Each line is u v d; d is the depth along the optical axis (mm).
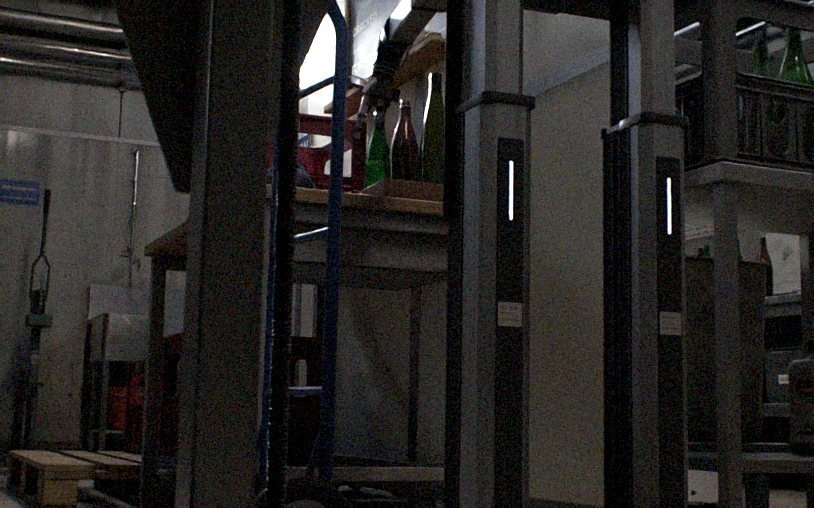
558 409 2403
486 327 1555
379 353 3305
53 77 7228
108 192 7281
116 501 3915
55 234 7118
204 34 1090
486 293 1561
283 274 1047
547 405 2444
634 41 1738
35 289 7031
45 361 7005
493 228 1570
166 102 1135
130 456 4127
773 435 5651
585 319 2335
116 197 7298
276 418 1029
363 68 3546
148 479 3365
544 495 2428
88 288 7160
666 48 1723
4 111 7083
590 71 2389
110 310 7167
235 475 1026
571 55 2463
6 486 4562
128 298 7221
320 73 3971
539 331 2497
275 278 1050
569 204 2424
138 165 7380
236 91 1069
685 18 2297
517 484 1533
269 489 1022
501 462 1528
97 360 6682
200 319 1031
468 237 1607
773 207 2375
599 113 2345
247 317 1048
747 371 2675
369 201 2612
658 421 1627
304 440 3221
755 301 2701
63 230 7141
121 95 7409
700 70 7113
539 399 2476
